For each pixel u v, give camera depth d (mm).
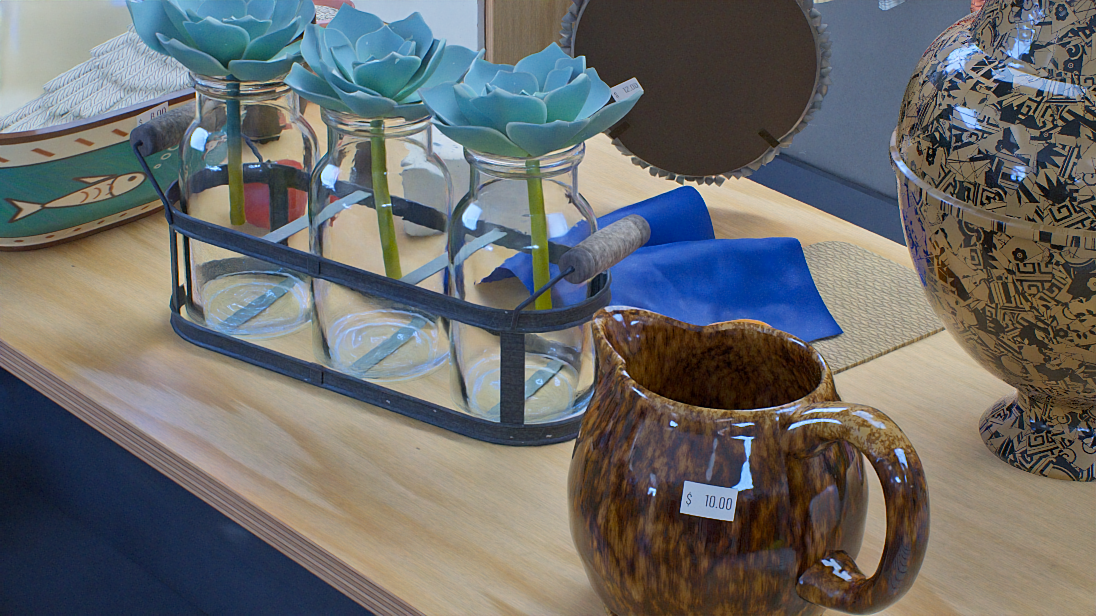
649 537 1388
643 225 1621
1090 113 1474
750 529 1378
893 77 3959
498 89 1553
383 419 1667
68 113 1939
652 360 1484
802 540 1389
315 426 1658
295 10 1719
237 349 1734
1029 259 1499
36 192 1817
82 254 1874
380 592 1499
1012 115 1489
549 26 3956
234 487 1591
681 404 1380
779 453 1378
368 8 4070
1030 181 1483
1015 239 1499
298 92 1626
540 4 3931
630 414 1397
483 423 1637
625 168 2019
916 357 1750
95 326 1776
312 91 1648
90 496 2285
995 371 1584
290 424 1660
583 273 1577
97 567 2252
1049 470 1609
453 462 1620
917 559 1356
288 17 1723
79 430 2269
